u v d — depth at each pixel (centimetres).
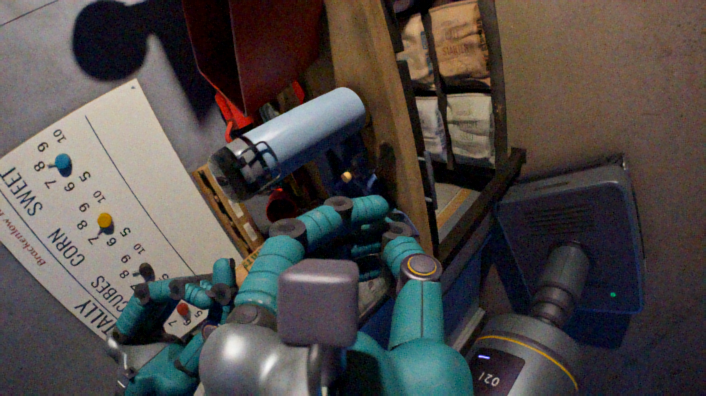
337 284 5.4
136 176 63.3
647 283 85.0
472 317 193.2
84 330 60.2
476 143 94.9
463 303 167.1
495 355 59.3
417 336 15.2
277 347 11.2
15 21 33.1
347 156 50.4
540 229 93.0
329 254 23.2
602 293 82.2
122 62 54.0
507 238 108.9
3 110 37.0
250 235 87.3
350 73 40.2
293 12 30.7
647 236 78.3
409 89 48.7
